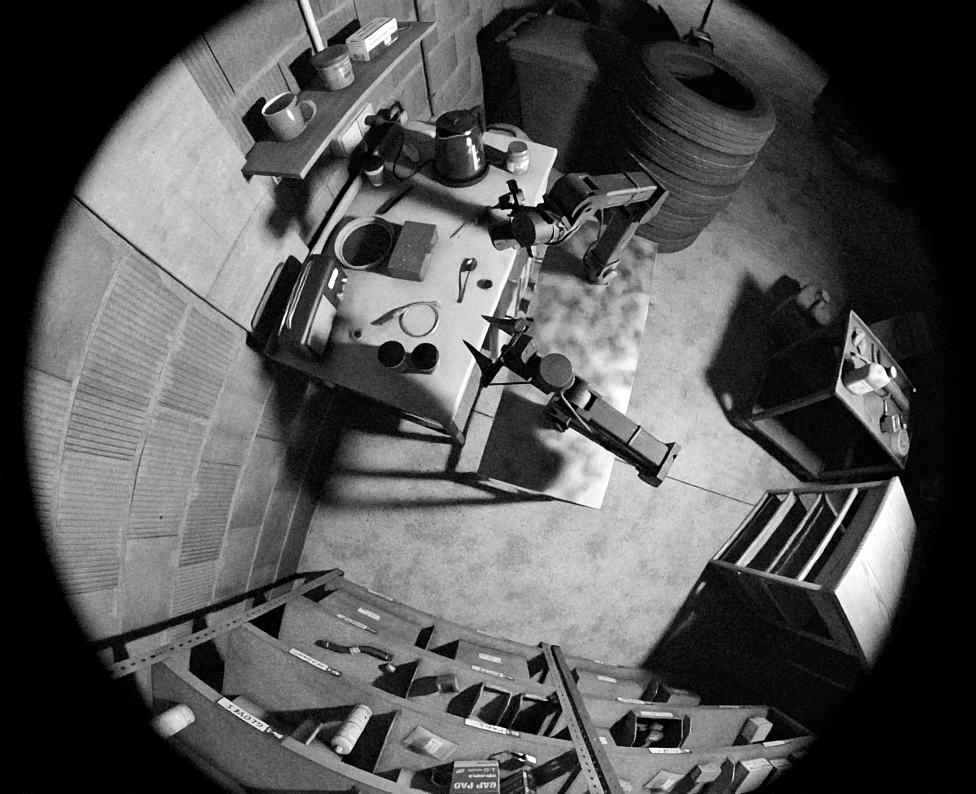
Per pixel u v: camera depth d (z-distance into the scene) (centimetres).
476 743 85.7
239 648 89.7
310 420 159.0
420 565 185.1
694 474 192.1
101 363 52.5
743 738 114.8
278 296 107.0
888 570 87.2
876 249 222.9
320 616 129.3
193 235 65.6
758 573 138.4
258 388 115.5
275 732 54.5
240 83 55.9
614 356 115.2
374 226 118.5
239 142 66.9
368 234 117.7
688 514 188.5
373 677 125.1
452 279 115.1
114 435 60.0
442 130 109.7
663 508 189.3
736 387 200.1
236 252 82.0
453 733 86.4
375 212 119.8
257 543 137.5
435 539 187.4
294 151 70.4
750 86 116.0
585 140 192.3
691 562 184.0
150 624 74.7
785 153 237.1
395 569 184.6
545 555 185.9
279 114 62.4
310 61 71.2
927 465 136.1
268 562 149.6
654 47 117.3
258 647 90.1
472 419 197.5
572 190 64.9
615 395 113.2
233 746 50.7
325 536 187.1
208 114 51.8
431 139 125.3
